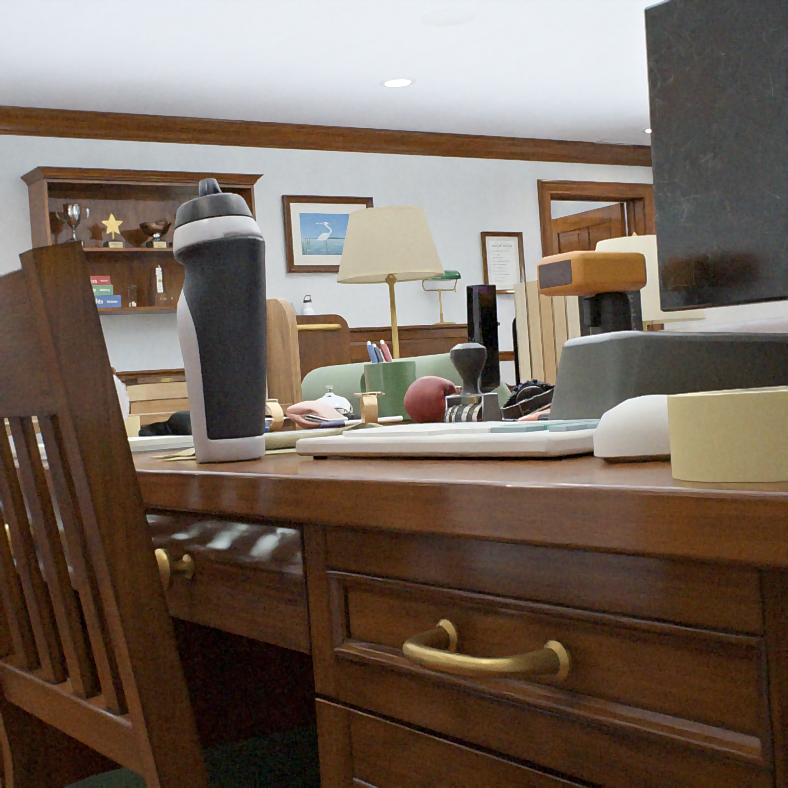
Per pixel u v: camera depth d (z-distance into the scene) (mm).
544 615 663
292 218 7606
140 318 7088
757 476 545
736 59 1244
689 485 554
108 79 6250
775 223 1217
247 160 7486
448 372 3637
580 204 10163
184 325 1074
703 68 1279
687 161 1304
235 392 1066
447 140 8187
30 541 1046
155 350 7129
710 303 1289
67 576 987
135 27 5429
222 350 1062
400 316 8023
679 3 1300
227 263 1060
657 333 932
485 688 701
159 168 7185
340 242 7779
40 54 5735
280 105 7061
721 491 527
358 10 5410
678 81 1308
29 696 1111
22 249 6747
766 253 1228
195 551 1021
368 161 7940
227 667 1697
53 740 1567
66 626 992
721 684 568
